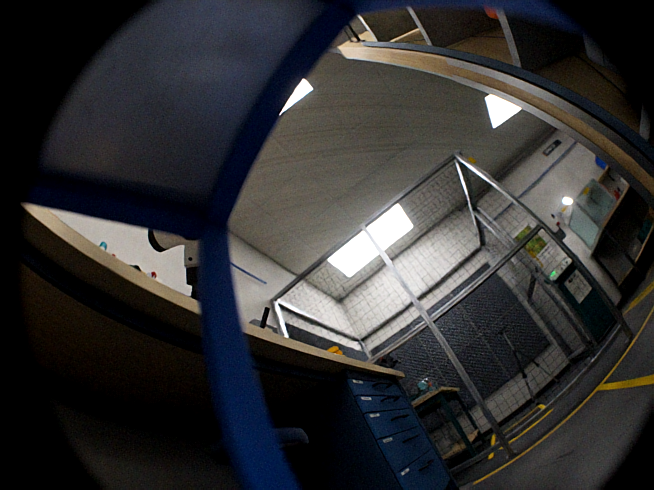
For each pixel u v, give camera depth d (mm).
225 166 287
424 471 919
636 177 304
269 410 1156
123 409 650
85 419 455
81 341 409
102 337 445
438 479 946
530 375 2483
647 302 914
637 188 317
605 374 883
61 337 357
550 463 567
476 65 625
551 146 3368
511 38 388
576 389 1217
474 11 597
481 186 3851
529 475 611
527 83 491
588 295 2018
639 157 256
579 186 2882
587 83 370
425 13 599
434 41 706
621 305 1962
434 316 1730
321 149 2516
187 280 703
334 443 951
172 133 239
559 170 3168
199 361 675
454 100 2576
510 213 3443
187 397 799
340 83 2066
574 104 385
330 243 3462
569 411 953
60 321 335
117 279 386
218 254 285
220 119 259
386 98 2335
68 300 328
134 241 1349
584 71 382
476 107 2733
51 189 143
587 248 2573
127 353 523
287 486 139
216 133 270
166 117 220
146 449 647
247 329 683
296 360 876
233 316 237
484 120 2925
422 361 3291
